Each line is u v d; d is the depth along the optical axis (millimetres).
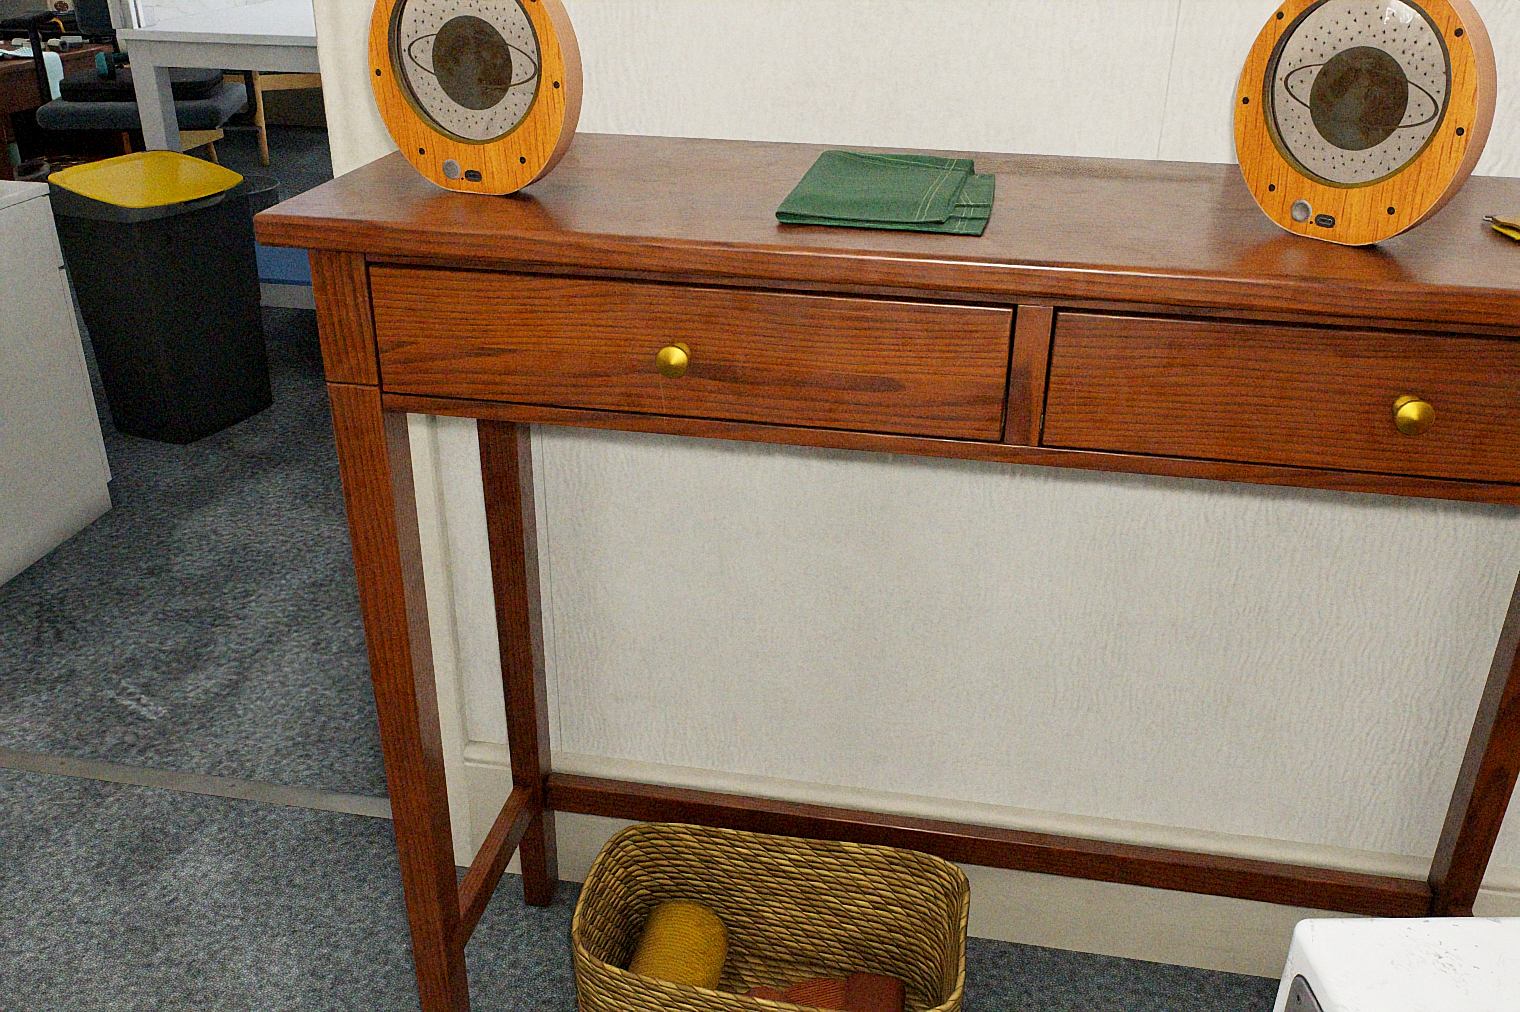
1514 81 981
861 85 1065
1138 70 1024
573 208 870
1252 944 1345
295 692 1799
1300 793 1278
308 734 1713
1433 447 794
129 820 1556
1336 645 1204
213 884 1461
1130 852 1284
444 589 1333
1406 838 1279
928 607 1262
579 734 1403
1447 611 1171
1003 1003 1324
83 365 2193
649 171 977
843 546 1250
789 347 839
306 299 2747
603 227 826
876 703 1320
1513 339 762
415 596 999
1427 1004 404
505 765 1421
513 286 855
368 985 1333
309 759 1666
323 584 2067
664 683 1355
